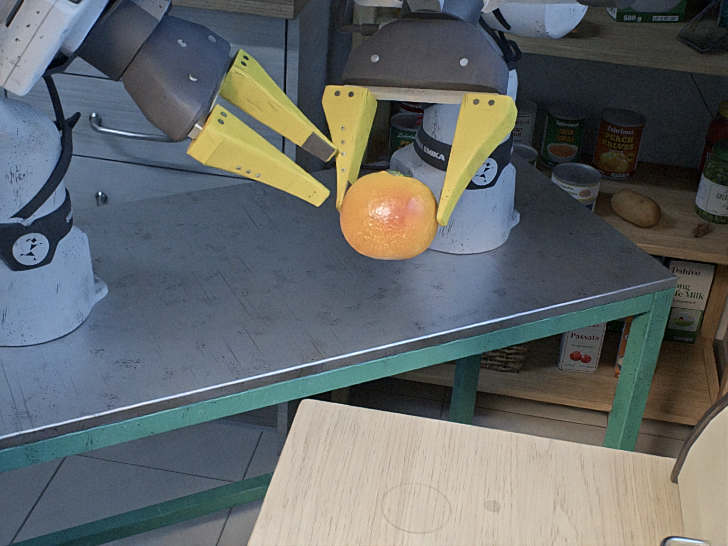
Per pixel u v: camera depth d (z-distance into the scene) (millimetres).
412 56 744
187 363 1135
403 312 1242
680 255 1849
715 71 1676
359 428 975
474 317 1243
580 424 2170
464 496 909
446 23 745
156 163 1751
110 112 1717
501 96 716
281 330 1197
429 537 866
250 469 1997
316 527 868
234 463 2009
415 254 717
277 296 1254
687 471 905
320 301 1251
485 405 2201
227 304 1234
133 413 1076
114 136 1739
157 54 639
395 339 1196
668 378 2117
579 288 1311
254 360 1147
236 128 647
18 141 1042
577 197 1876
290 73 1628
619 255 1385
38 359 1125
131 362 1131
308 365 1148
